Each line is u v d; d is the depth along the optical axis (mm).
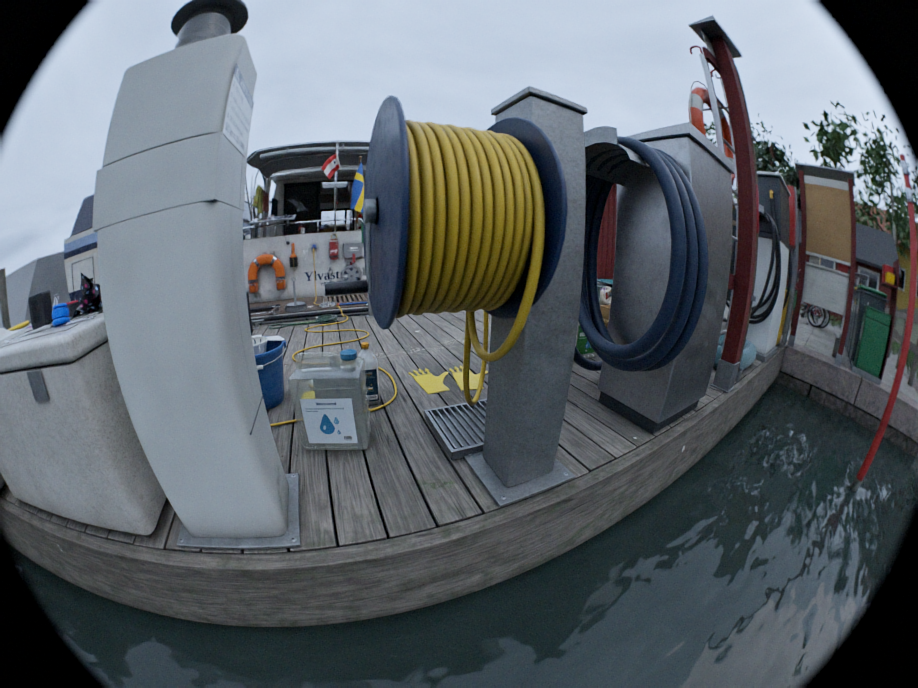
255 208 6553
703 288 703
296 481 779
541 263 545
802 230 1726
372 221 563
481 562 731
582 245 681
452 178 432
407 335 2225
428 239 447
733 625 424
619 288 1123
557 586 854
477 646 645
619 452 945
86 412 302
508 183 470
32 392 193
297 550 565
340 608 608
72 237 1696
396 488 819
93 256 1989
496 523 699
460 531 675
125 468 396
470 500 781
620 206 1047
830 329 3196
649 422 1039
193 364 428
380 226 540
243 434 502
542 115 554
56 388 245
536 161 509
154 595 371
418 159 424
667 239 880
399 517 713
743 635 355
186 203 355
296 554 551
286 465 857
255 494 532
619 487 903
